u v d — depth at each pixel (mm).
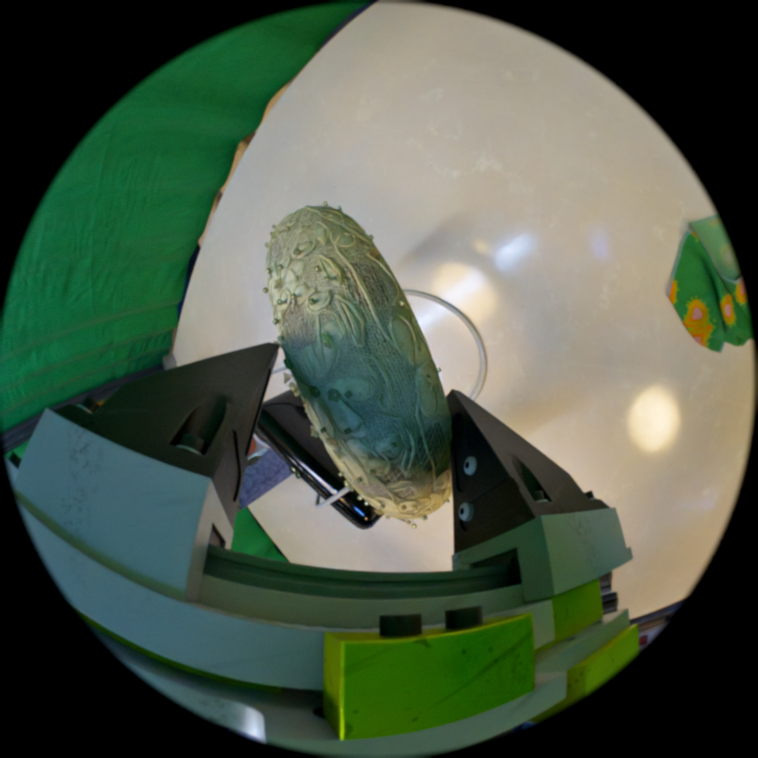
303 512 551
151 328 573
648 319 161
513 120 161
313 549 600
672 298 138
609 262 169
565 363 218
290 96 260
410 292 274
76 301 325
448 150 206
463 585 53
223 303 476
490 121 173
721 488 122
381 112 219
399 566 440
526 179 182
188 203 372
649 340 165
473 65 147
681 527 160
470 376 273
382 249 280
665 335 154
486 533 70
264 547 720
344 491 285
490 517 72
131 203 279
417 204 243
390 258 279
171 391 55
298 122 272
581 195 161
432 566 394
